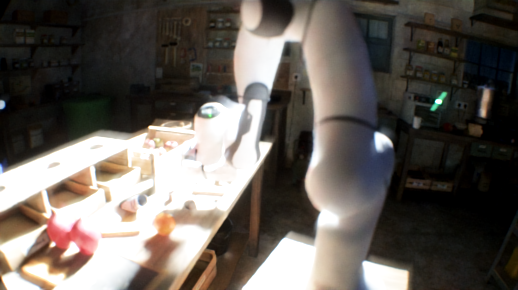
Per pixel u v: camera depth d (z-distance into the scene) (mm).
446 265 1680
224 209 882
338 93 415
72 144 2757
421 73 2740
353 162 373
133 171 966
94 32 3640
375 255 1874
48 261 513
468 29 2545
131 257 592
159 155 1186
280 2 432
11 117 2299
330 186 375
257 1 439
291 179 3202
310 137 2988
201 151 799
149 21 3409
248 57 606
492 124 2494
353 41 406
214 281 1388
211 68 3394
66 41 3270
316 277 518
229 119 763
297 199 2725
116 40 3595
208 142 769
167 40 3399
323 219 511
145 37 3487
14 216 620
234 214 2381
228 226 1679
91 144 948
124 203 804
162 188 988
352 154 381
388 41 2998
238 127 677
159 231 688
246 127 674
